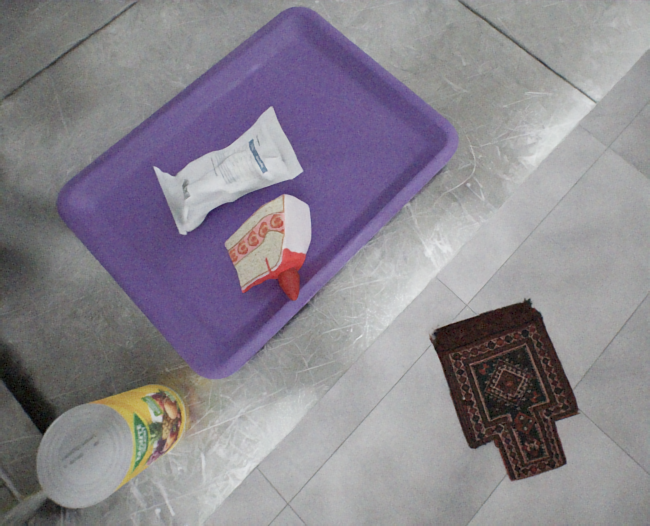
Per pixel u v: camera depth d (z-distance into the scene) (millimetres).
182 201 383
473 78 475
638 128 1424
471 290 1275
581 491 1126
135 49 488
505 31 492
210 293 397
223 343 383
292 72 464
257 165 371
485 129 457
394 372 1212
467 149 450
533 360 1207
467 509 1116
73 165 447
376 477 1138
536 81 473
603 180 1373
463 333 1227
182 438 374
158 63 482
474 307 1262
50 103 468
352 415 1181
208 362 366
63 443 281
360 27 495
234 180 380
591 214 1341
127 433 283
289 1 506
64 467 277
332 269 387
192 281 400
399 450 1155
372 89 452
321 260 396
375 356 1224
